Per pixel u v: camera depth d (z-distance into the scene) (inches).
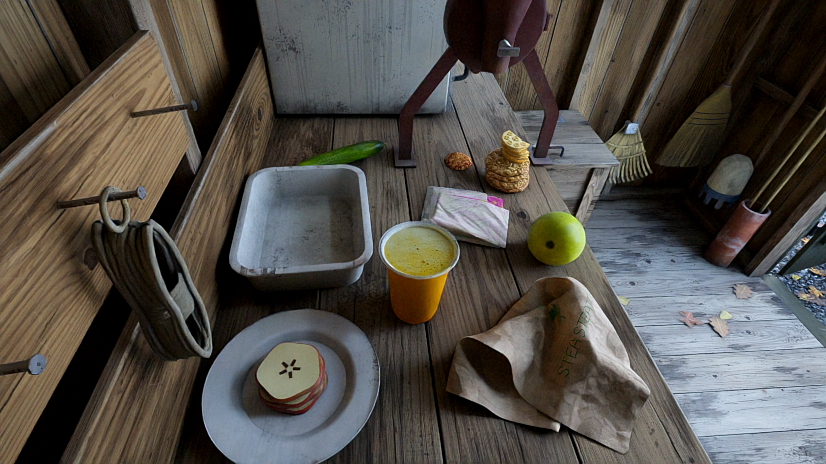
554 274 24.64
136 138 14.42
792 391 57.58
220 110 31.71
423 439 17.61
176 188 20.94
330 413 18.00
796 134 66.54
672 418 18.69
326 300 22.63
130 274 11.59
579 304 20.03
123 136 13.65
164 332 13.46
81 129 11.67
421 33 32.61
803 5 63.84
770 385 58.07
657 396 19.41
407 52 33.50
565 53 68.12
